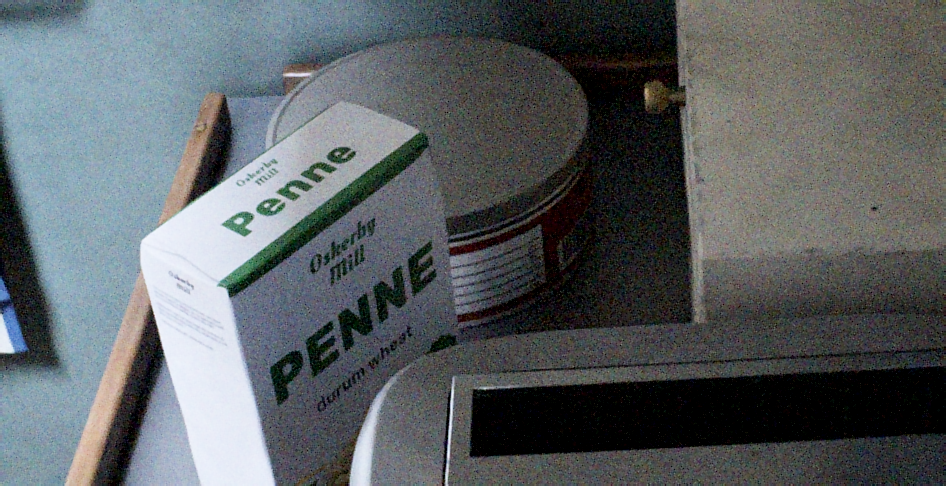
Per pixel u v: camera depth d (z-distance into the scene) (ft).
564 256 3.049
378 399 1.992
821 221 2.318
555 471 1.868
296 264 2.251
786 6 2.745
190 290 2.223
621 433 2.017
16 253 4.011
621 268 3.107
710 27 2.716
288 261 2.237
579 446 2.032
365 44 3.578
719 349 1.997
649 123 3.444
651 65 3.464
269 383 2.293
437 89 3.156
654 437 2.019
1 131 3.794
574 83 3.127
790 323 2.020
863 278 2.290
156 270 2.257
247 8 3.547
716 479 1.836
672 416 1.998
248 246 2.232
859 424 1.997
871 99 2.527
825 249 2.273
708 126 2.510
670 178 3.298
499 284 2.976
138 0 3.555
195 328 2.268
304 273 2.269
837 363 1.955
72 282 4.052
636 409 1.992
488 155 2.984
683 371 1.970
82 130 3.774
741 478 1.834
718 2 2.772
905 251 2.260
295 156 2.375
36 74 3.691
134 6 3.565
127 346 2.932
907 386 1.959
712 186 2.399
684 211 3.217
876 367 1.945
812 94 2.550
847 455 1.844
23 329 4.160
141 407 2.938
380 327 2.438
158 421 2.907
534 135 3.017
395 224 2.383
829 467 1.833
